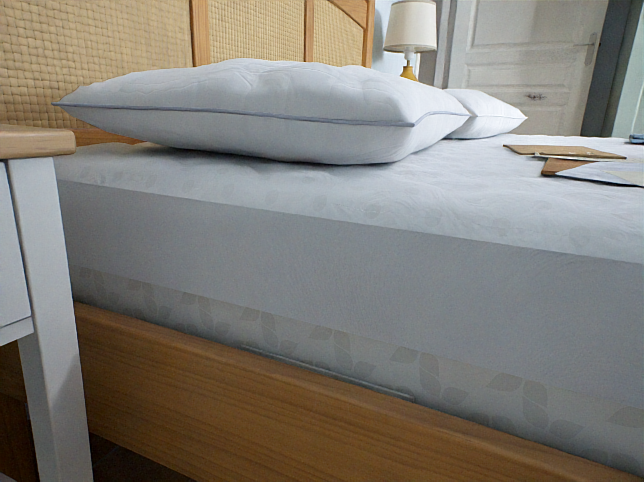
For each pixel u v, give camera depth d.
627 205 0.337
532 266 0.312
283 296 0.411
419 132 0.529
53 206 0.368
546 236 0.314
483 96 1.094
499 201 0.346
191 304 0.476
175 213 0.447
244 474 0.441
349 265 0.373
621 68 2.749
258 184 0.423
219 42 0.980
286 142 0.463
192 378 0.441
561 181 0.454
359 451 0.372
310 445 0.394
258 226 0.406
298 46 1.281
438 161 0.614
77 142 0.706
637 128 2.585
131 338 0.467
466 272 0.332
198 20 0.903
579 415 0.328
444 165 0.547
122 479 0.745
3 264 0.341
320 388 0.377
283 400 0.395
